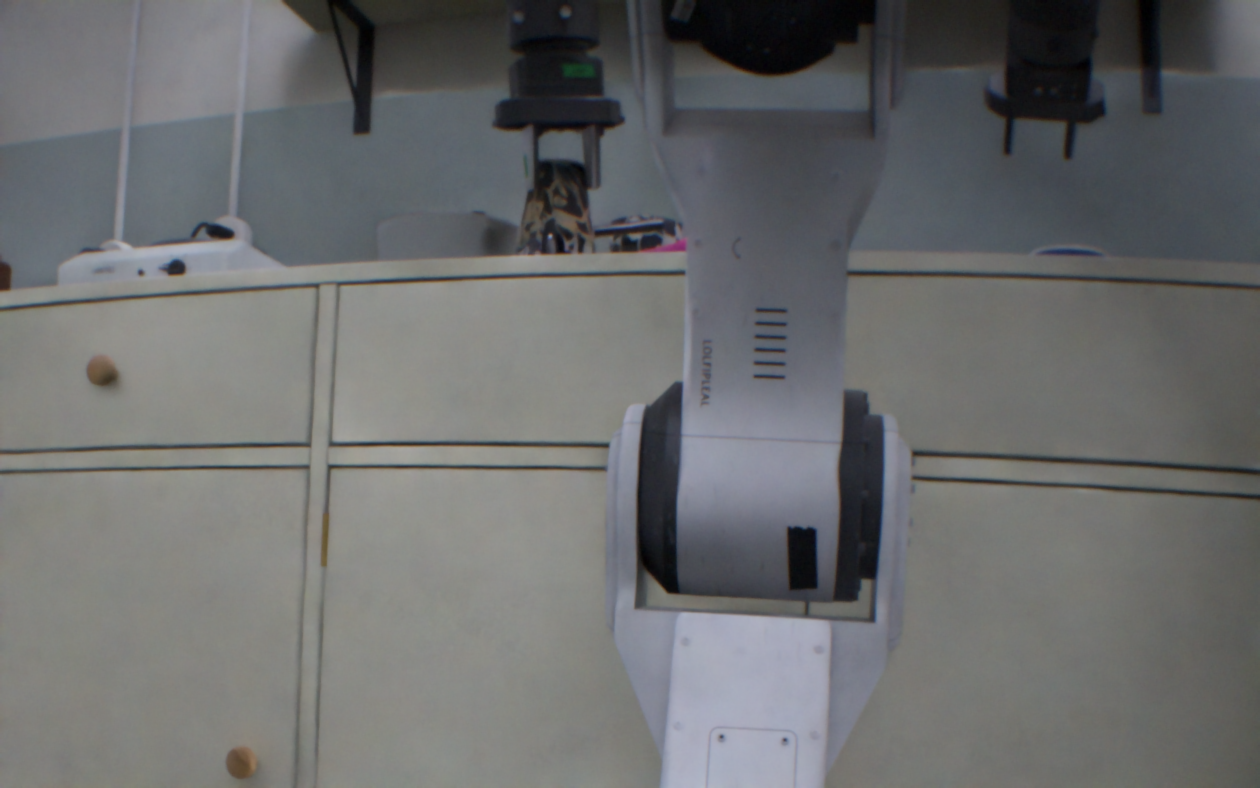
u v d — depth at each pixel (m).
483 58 1.898
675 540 0.949
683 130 0.919
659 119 0.906
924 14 1.688
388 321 1.375
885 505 0.919
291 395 1.416
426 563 1.379
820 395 0.913
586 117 1.343
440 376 1.361
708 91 1.795
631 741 1.322
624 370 1.299
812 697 0.934
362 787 1.419
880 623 0.943
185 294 1.460
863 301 1.219
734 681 0.949
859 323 1.222
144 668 1.495
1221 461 1.122
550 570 1.337
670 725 0.947
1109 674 1.170
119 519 1.493
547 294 1.318
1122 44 1.605
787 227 0.900
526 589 1.347
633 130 1.834
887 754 1.242
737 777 0.925
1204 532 1.132
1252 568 1.120
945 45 1.683
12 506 1.540
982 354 1.187
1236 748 1.135
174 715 1.486
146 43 2.079
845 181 0.885
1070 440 1.166
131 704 1.503
